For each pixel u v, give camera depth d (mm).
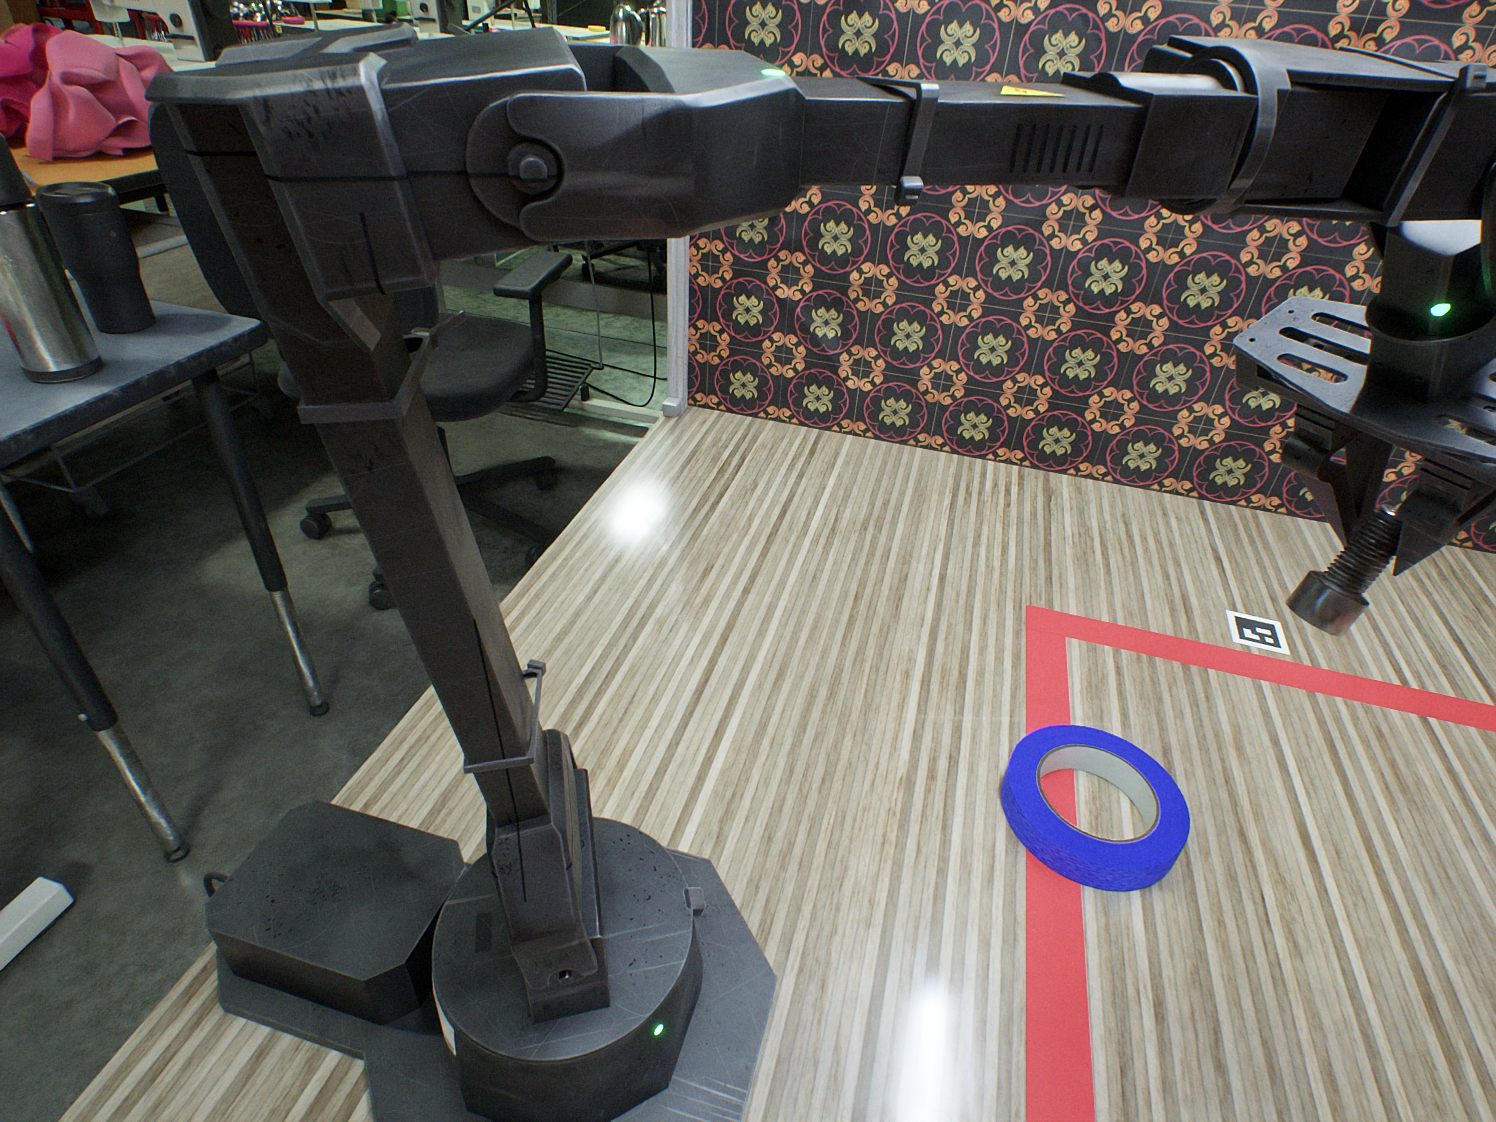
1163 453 930
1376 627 775
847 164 211
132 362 1040
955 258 874
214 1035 427
